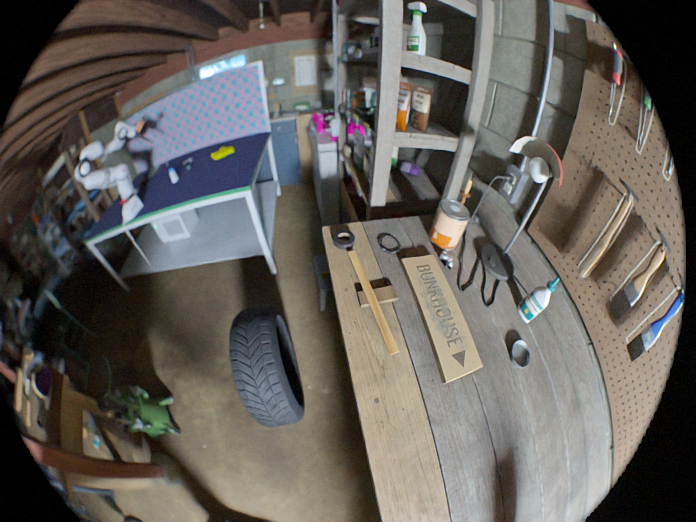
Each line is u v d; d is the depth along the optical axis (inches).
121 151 65.48
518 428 9.67
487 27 10.77
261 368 26.75
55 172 24.92
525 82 11.99
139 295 60.26
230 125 68.48
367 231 26.49
